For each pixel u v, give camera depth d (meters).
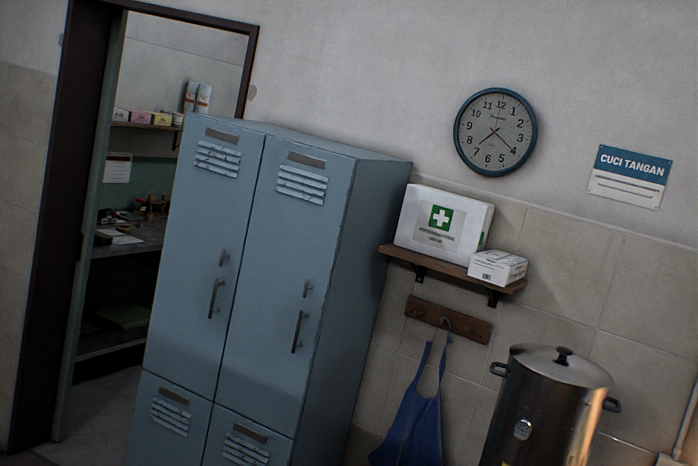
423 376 2.363
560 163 2.122
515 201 2.189
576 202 2.111
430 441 2.341
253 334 2.129
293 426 2.094
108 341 4.250
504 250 2.211
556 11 2.092
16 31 3.062
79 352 4.011
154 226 4.657
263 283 2.099
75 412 3.794
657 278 2.026
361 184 2.008
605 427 2.121
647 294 2.041
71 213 3.197
